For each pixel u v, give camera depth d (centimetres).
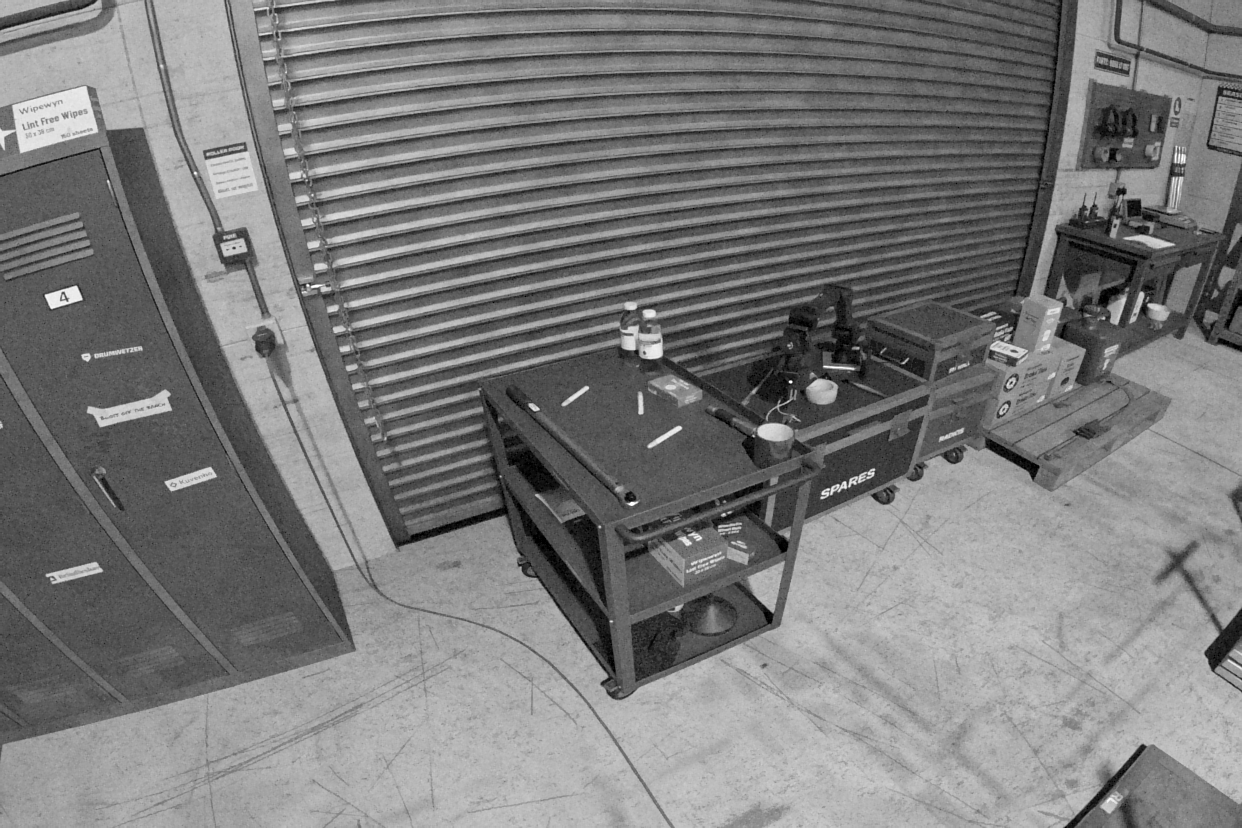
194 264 149.7
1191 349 355.8
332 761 153.5
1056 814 123.1
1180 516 217.1
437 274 192.4
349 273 179.5
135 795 136.2
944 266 300.6
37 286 99.3
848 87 217.5
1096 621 178.4
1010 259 323.3
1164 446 261.5
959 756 144.5
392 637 196.2
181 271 138.7
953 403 232.2
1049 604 188.3
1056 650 171.0
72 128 96.3
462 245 190.4
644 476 138.6
